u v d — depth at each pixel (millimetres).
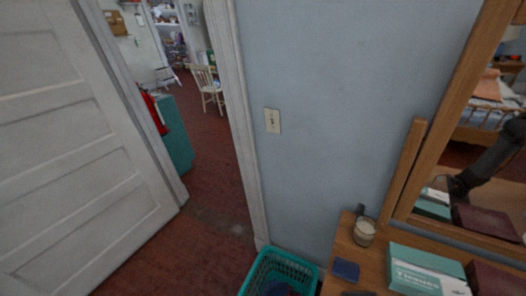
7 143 885
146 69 4465
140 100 1370
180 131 2098
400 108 586
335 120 696
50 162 1014
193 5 5198
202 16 5510
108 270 1378
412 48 501
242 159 1007
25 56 878
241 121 873
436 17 454
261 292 1285
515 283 584
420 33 480
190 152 2276
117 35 3800
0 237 925
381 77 565
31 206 992
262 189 1104
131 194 1414
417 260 647
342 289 632
